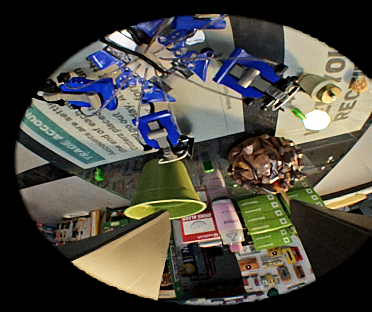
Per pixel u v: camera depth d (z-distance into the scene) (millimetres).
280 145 252
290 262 1905
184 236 566
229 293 4615
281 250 2068
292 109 245
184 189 232
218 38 140
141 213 264
